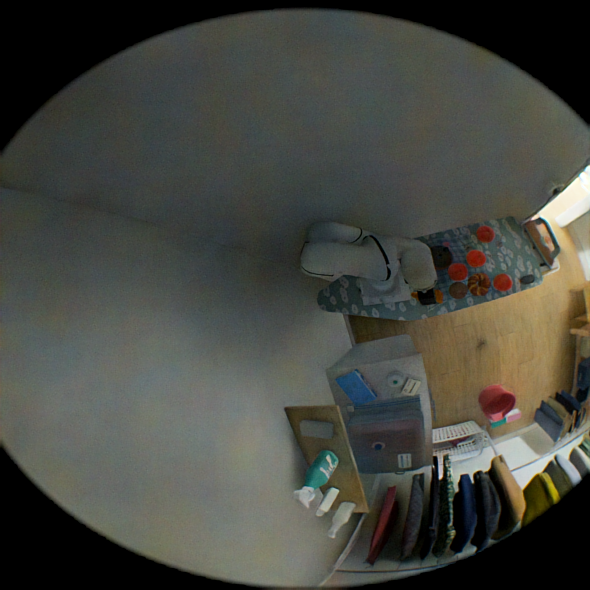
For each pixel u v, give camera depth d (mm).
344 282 910
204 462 292
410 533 245
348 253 413
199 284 503
